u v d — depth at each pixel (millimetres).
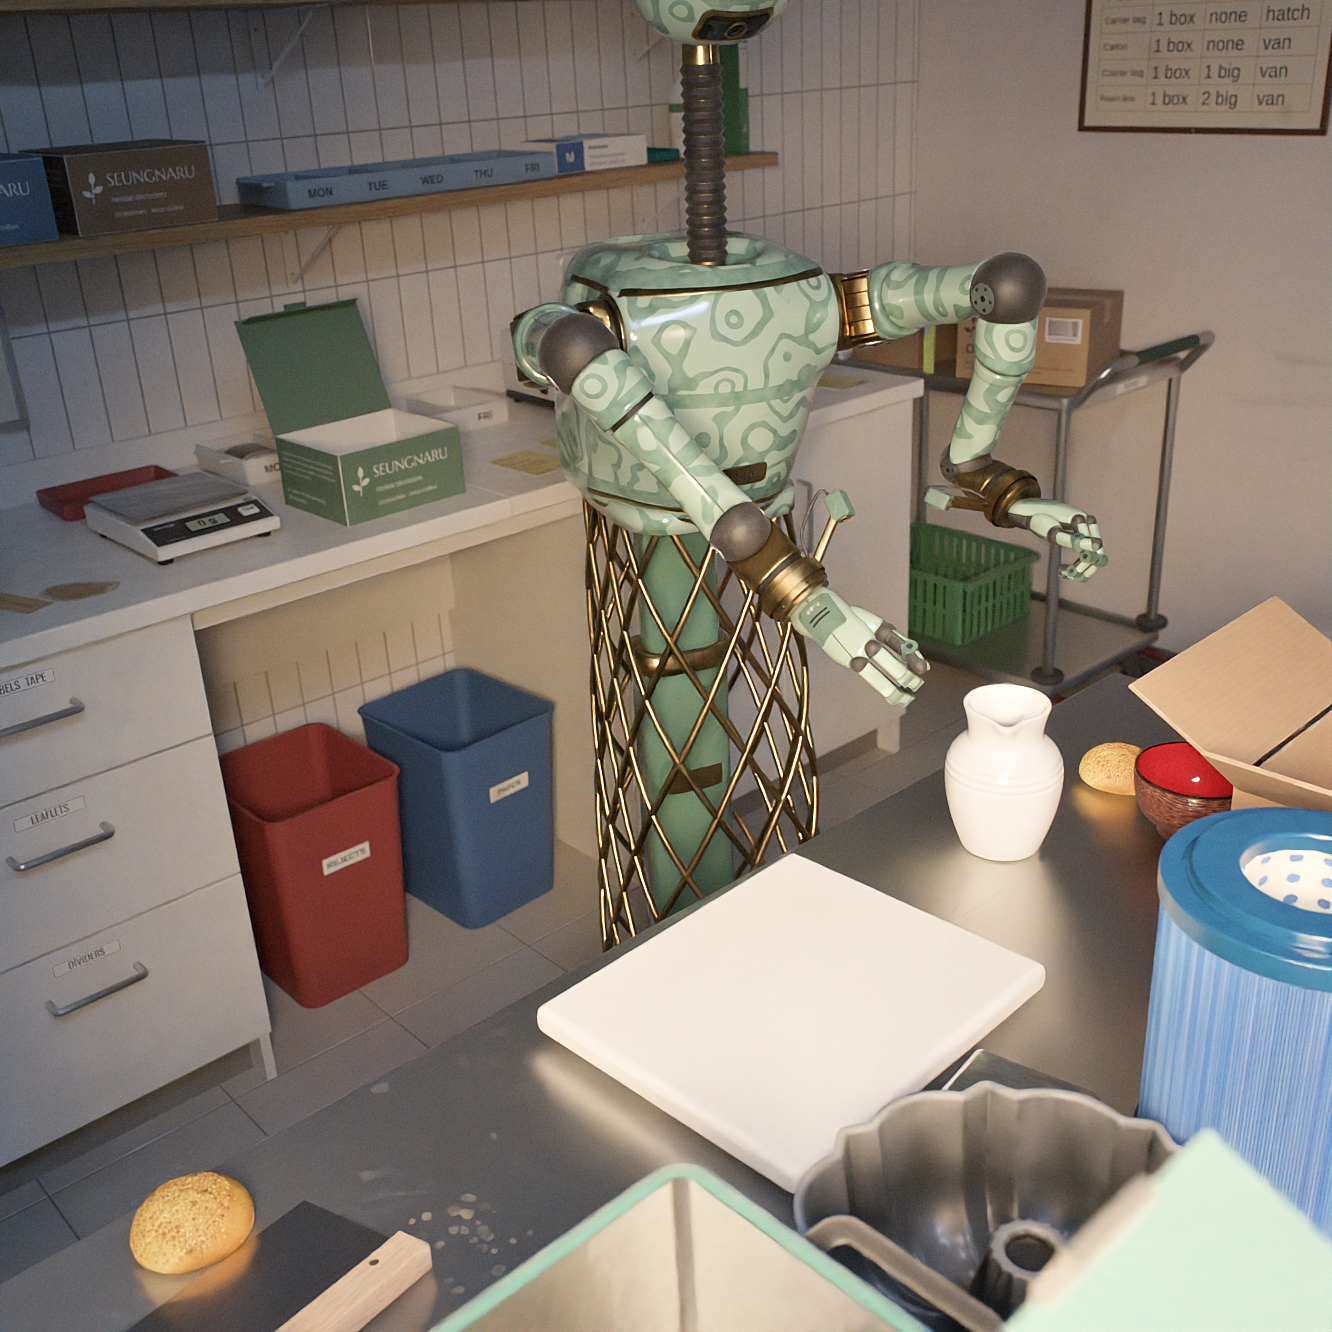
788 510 1669
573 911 2799
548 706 2736
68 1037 2089
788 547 1258
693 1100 979
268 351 2320
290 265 2646
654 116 3121
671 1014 1065
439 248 2853
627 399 1231
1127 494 3565
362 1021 2513
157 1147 2246
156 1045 2193
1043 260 3540
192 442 2597
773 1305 669
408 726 2851
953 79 3573
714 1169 967
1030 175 3495
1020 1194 891
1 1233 2096
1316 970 772
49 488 2409
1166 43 3139
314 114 2604
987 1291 770
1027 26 3381
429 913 2816
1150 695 1178
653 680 1677
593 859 2973
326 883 2470
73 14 2275
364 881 2526
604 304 1483
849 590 3032
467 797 2622
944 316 1473
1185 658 1229
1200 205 3202
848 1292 624
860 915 1172
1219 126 3108
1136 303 3389
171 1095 2318
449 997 2565
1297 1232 332
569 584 2733
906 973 1098
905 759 3313
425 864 2778
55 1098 2102
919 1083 1000
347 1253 902
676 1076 1001
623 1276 683
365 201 2471
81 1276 907
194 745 2098
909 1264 650
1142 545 3577
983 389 1462
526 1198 951
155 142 2280
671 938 1154
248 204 2489
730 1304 697
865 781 3225
